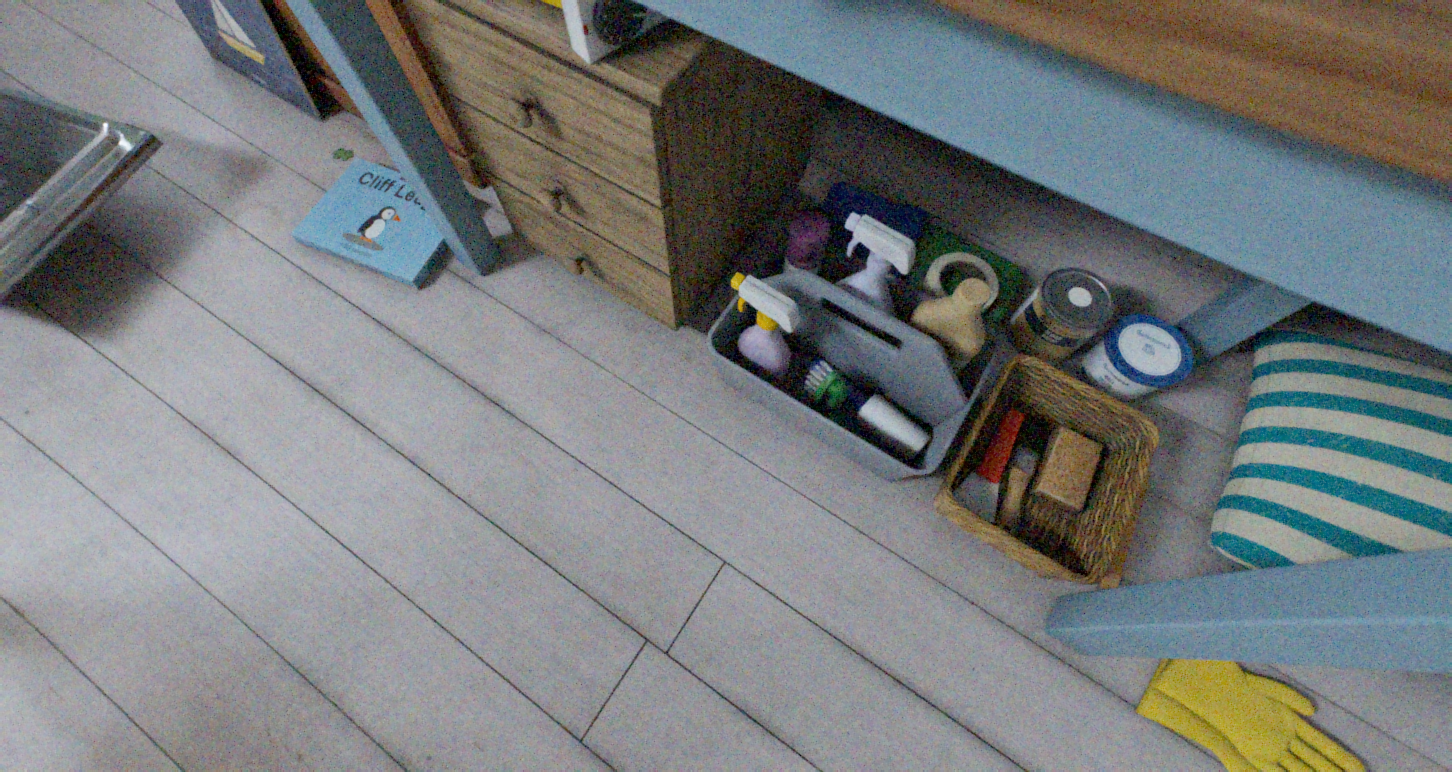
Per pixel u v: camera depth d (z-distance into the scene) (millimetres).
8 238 929
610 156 666
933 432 903
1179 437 927
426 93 977
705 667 805
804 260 855
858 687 793
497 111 732
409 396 968
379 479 914
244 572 861
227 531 885
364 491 906
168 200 1133
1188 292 1030
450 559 865
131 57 1283
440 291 1048
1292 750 755
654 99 554
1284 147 250
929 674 798
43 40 1299
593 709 786
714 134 698
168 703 798
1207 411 943
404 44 893
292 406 963
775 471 912
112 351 1007
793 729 775
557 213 866
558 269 1063
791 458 920
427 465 922
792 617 829
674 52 563
